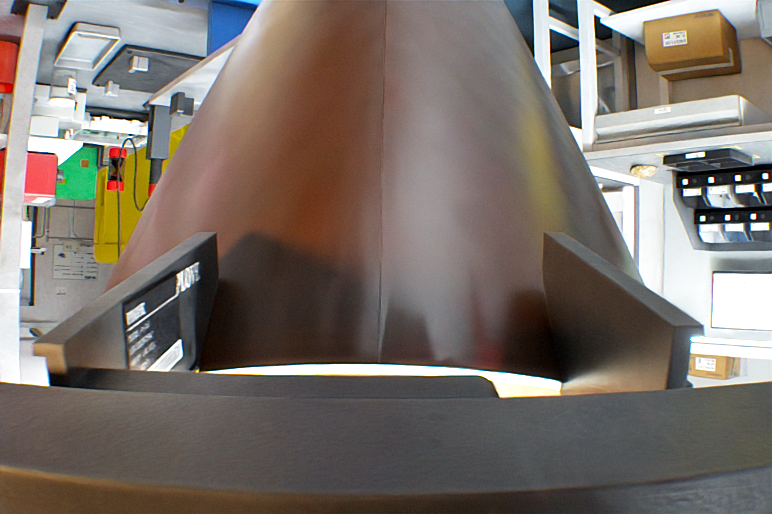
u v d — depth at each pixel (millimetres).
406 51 229
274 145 190
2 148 1111
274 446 55
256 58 251
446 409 62
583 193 208
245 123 208
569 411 61
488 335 137
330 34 242
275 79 225
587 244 181
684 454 51
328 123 193
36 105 1542
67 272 11293
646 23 2658
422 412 62
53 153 1186
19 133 1018
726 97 2115
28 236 1067
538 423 59
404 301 140
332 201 165
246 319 139
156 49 1342
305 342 132
